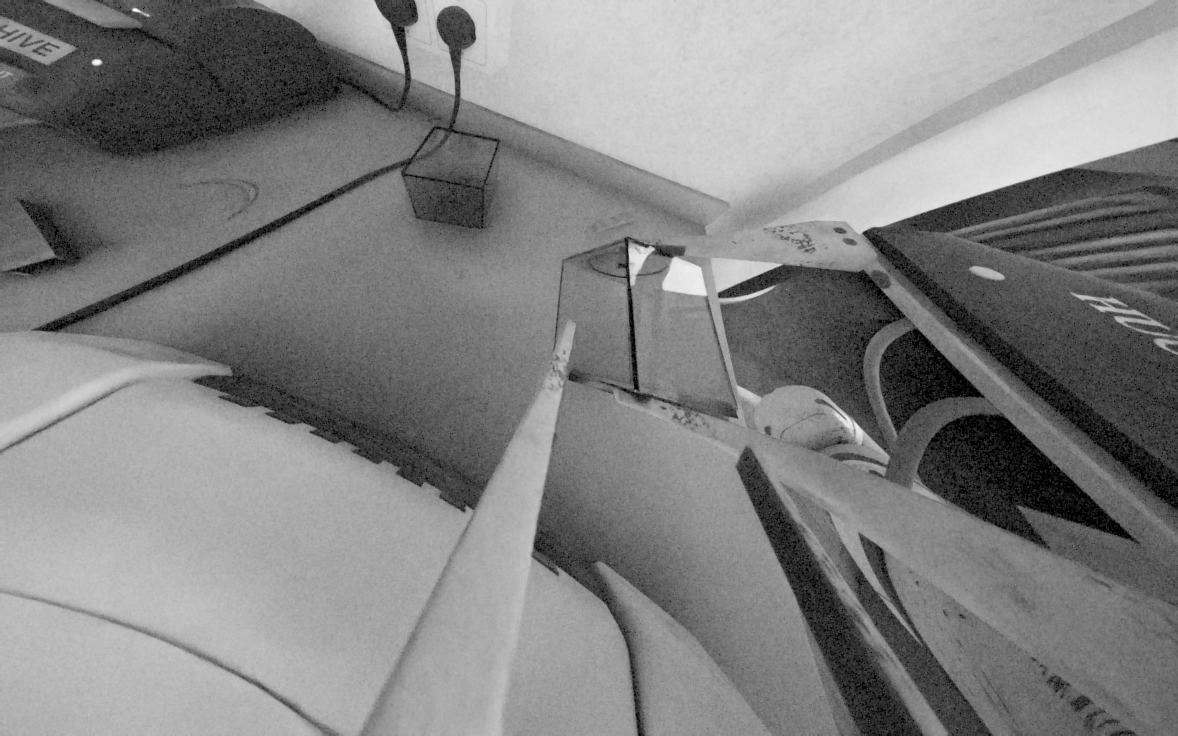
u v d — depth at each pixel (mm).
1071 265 1400
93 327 186
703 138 299
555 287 258
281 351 188
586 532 164
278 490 112
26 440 115
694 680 113
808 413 241
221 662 92
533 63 306
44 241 204
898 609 175
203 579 98
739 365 1106
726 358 249
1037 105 200
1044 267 122
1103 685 76
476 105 368
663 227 349
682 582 163
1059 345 105
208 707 90
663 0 229
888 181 251
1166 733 75
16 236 205
